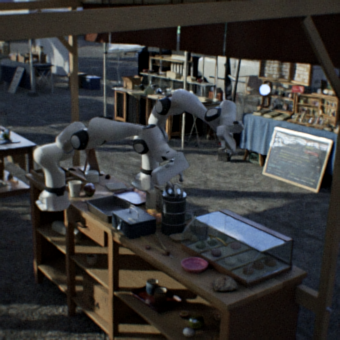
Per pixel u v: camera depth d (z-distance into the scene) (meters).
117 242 2.900
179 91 3.082
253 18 1.666
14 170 6.729
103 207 3.122
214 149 8.138
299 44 2.278
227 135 2.750
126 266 3.268
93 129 2.696
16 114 10.371
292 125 6.634
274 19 2.370
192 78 8.816
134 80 9.592
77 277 3.728
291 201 5.904
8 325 3.437
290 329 2.454
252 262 2.225
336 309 3.728
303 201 5.929
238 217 2.603
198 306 2.842
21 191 4.956
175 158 2.540
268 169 6.847
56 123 9.673
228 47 2.633
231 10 1.602
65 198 3.088
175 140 8.621
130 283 3.063
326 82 6.754
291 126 6.644
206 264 2.386
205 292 2.214
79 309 3.621
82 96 12.883
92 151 3.698
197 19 1.531
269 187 6.360
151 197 3.044
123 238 2.712
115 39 3.462
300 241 4.843
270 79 7.334
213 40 2.711
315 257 4.546
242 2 1.621
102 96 13.016
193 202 5.776
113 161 7.296
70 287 3.449
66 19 1.286
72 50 3.801
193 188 6.254
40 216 3.852
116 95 9.741
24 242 4.641
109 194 3.360
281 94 7.227
